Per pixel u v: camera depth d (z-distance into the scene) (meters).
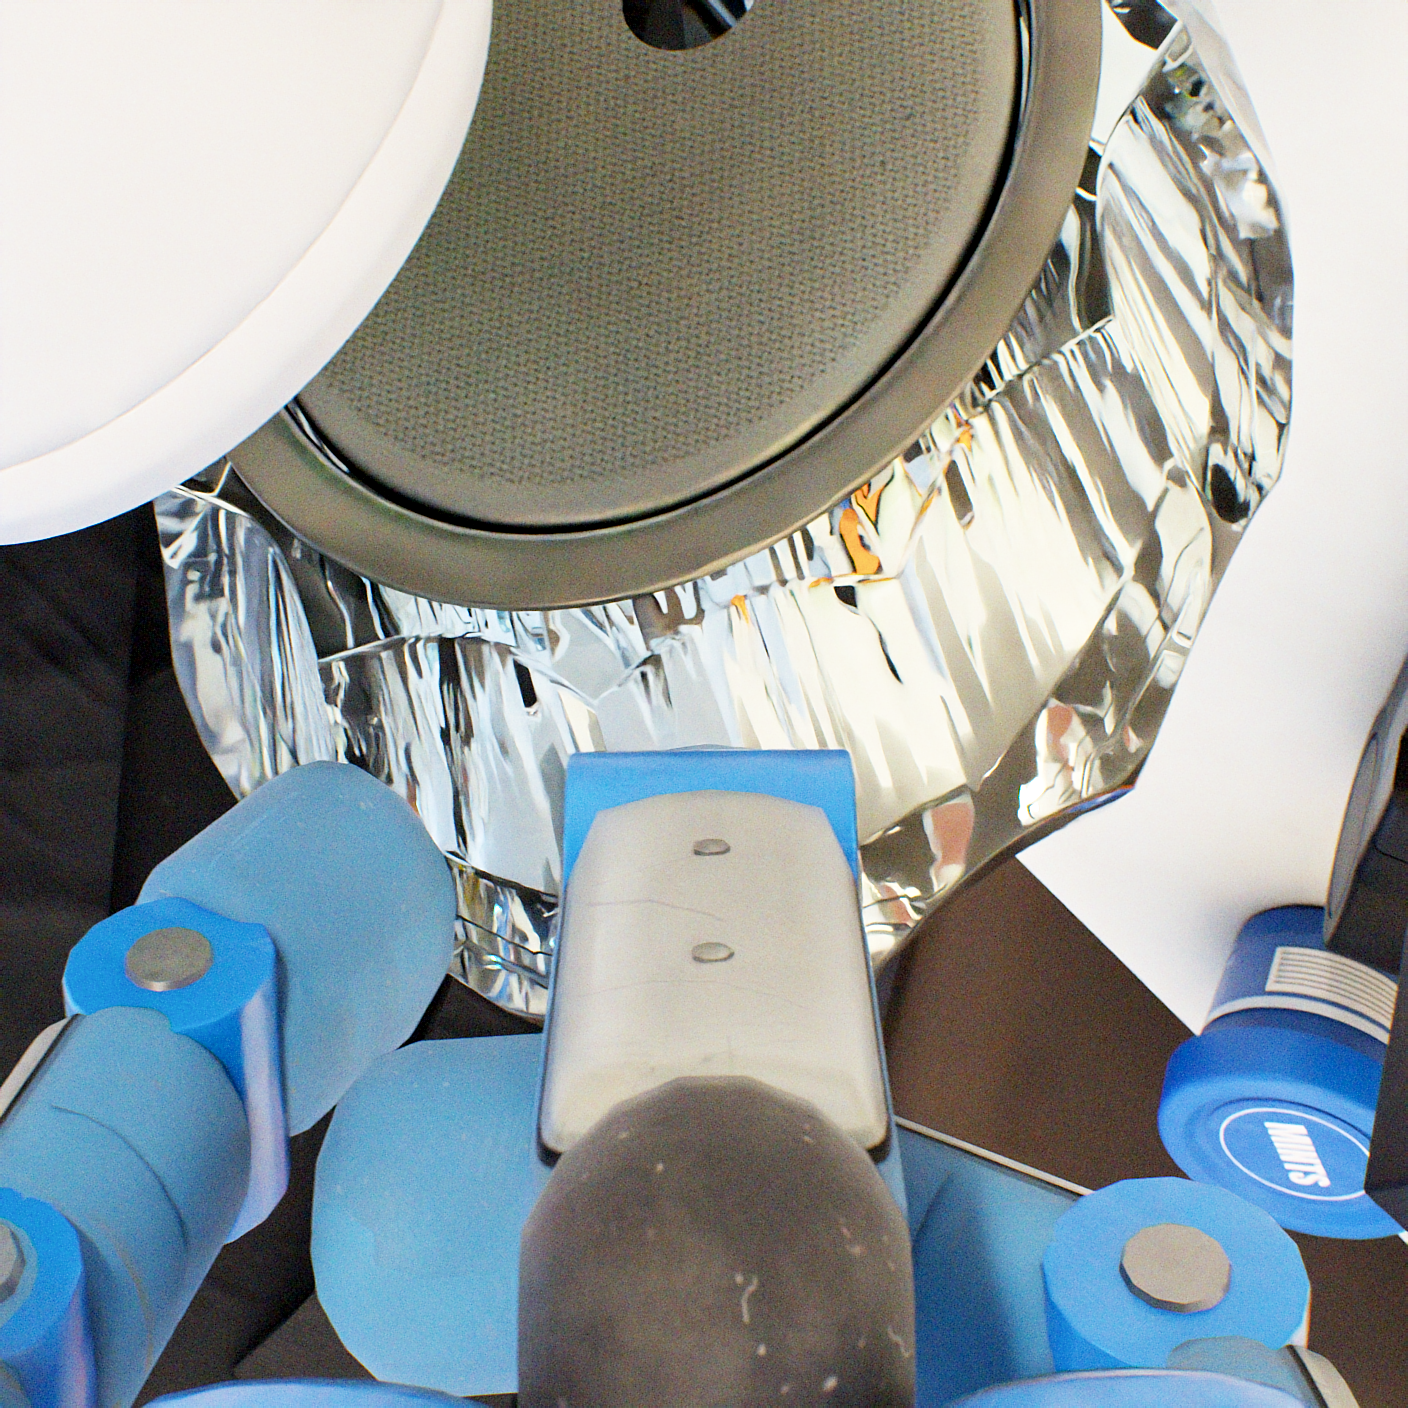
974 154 0.298
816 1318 0.124
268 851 0.229
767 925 0.152
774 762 0.178
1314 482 0.451
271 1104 0.223
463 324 0.307
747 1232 0.125
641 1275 0.125
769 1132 0.128
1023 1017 0.770
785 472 0.285
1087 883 0.564
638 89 0.315
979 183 0.296
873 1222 0.128
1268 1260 0.192
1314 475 0.450
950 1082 0.758
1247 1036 0.526
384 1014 0.233
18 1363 0.187
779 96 0.309
